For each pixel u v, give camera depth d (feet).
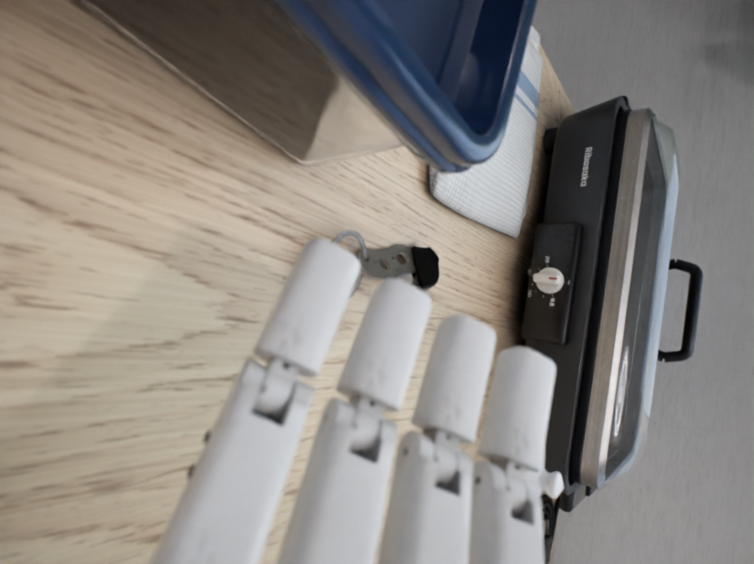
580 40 2.187
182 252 0.453
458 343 0.328
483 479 0.315
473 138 0.383
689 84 1.851
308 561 0.221
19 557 0.365
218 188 0.478
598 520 1.819
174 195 0.441
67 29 0.357
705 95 1.808
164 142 0.428
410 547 0.252
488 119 0.422
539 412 0.338
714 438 1.622
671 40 1.921
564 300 1.082
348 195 0.644
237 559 0.206
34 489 0.369
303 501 0.250
